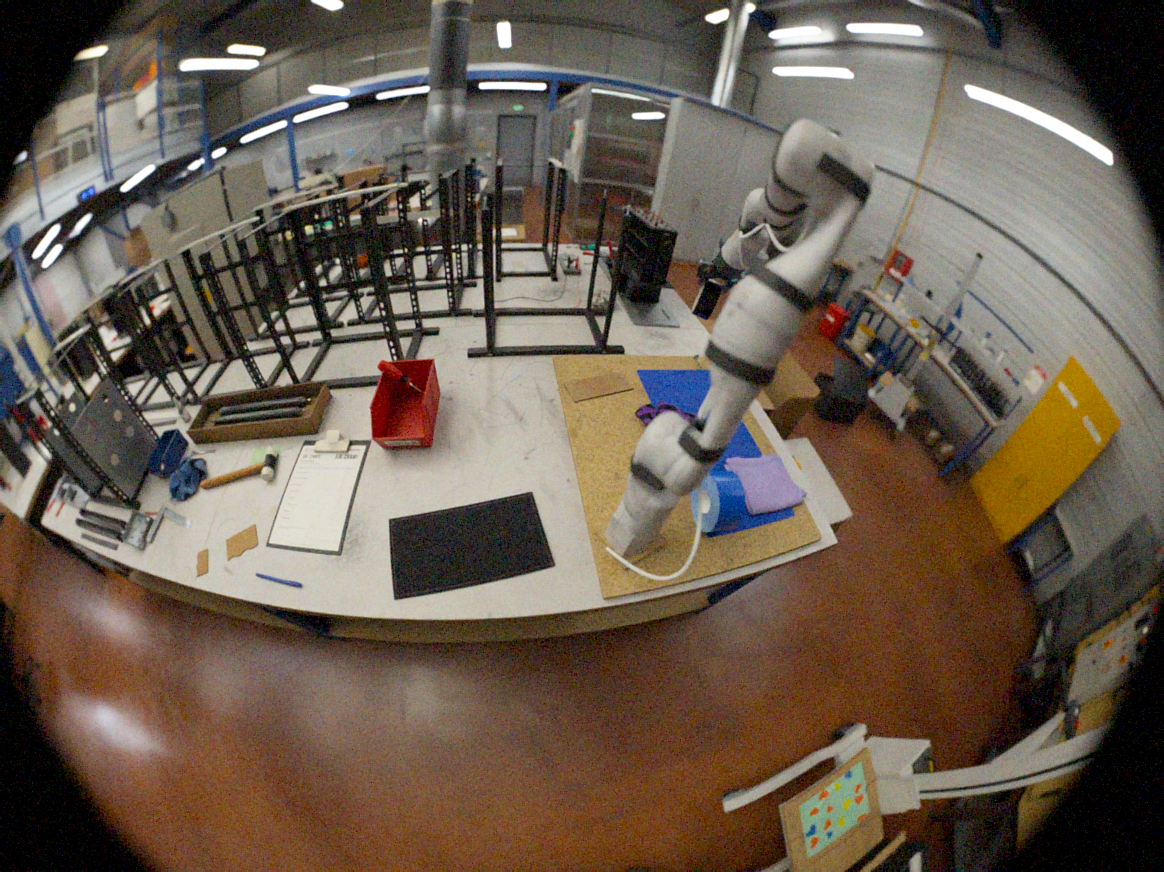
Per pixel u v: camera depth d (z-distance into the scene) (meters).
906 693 0.940
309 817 0.483
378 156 6.450
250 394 0.802
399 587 0.582
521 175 7.851
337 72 4.247
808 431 2.318
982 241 1.687
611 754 0.941
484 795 0.774
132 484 0.485
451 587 0.602
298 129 5.007
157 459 0.575
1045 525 1.123
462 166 2.008
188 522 0.530
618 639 1.285
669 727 1.021
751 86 4.726
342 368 1.006
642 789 0.833
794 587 1.467
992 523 1.747
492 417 0.923
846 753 0.705
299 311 1.261
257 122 3.220
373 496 0.714
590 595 0.629
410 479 0.760
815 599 1.414
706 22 4.478
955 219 1.972
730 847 0.590
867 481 2.019
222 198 0.910
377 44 4.046
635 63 5.600
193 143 2.084
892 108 2.090
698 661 1.223
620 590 0.623
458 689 1.067
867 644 1.200
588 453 0.850
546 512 0.747
